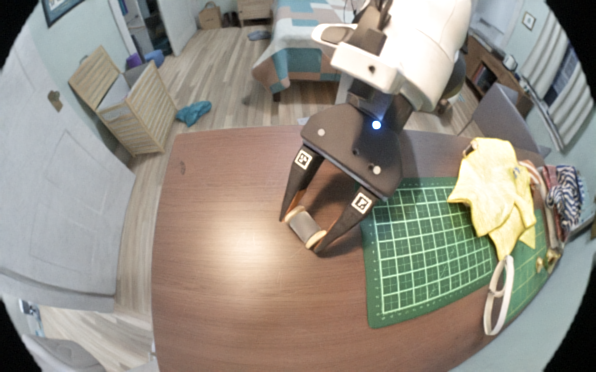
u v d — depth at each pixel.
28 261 0.229
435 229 0.271
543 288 0.180
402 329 0.211
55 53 0.326
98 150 0.838
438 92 0.130
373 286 0.240
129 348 0.719
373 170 0.164
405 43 0.114
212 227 0.276
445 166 0.325
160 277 0.239
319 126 0.183
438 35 0.103
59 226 0.513
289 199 0.221
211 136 0.343
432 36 0.104
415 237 0.267
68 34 0.357
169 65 1.928
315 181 0.308
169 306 0.221
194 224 0.276
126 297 0.892
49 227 0.436
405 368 0.179
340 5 1.435
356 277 0.249
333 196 0.298
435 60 0.112
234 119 1.483
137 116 0.974
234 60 1.866
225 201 0.293
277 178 0.309
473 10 1.308
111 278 0.880
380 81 0.091
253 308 0.230
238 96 1.598
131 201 1.186
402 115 0.151
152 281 0.235
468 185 0.269
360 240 0.270
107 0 0.528
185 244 0.263
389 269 0.249
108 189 0.954
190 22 2.097
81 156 0.695
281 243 0.269
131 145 1.208
